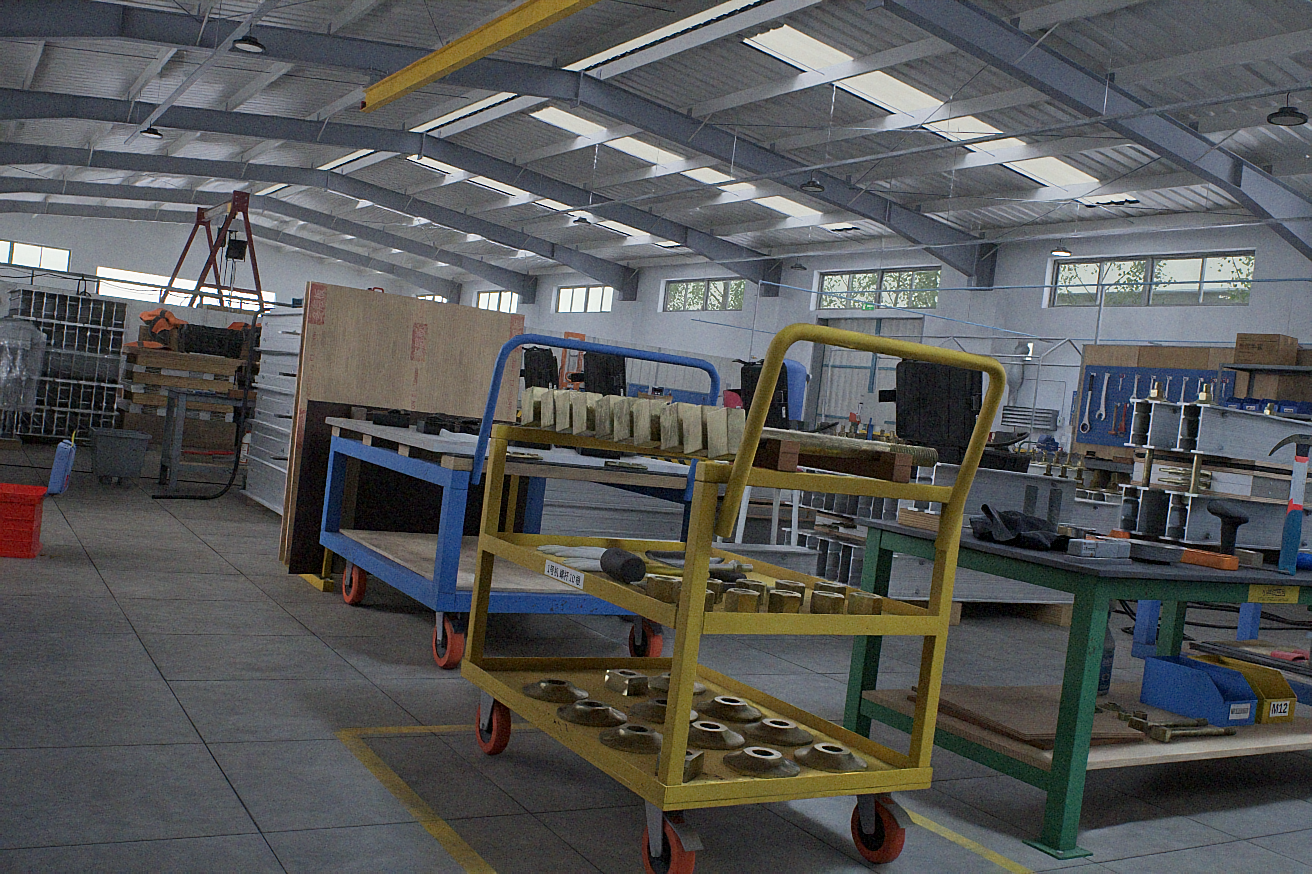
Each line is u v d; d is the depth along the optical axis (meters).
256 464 6.549
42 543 4.406
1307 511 3.163
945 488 2.160
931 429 5.708
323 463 4.289
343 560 4.339
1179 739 2.787
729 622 1.934
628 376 23.139
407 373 4.671
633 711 2.430
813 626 2.024
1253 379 10.752
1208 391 2.933
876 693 2.906
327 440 4.292
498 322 4.870
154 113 15.731
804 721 2.519
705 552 1.903
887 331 22.688
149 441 9.875
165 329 10.766
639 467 3.501
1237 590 2.623
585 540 2.760
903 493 2.109
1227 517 2.846
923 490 2.133
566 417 2.437
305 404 4.464
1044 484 3.019
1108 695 3.224
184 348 9.980
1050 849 2.391
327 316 4.505
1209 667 3.169
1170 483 3.092
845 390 23.574
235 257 14.200
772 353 1.826
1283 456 3.088
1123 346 11.992
